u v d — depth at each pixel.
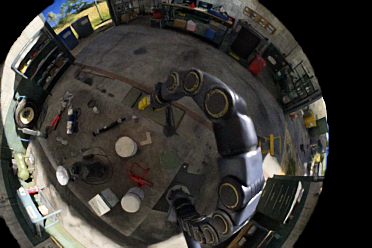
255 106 1.455
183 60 1.617
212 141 1.383
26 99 0.910
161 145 0.555
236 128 0.087
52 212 1.071
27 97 0.944
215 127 0.111
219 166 0.114
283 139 1.323
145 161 0.545
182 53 1.654
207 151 1.366
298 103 0.724
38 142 1.478
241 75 1.572
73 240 1.050
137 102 1.389
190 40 1.748
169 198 0.622
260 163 0.080
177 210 0.407
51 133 0.591
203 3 1.081
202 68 1.582
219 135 0.106
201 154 1.363
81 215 1.247
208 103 0.110
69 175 0.503
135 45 1.735
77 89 0.637
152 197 0.516
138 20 2.063
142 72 1.584
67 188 1.323
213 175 1.313
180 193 0.526
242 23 1.033
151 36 1.792
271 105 1.459
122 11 1.456
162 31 1.837
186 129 1.418
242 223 0.079
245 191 0.072
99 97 0.612
